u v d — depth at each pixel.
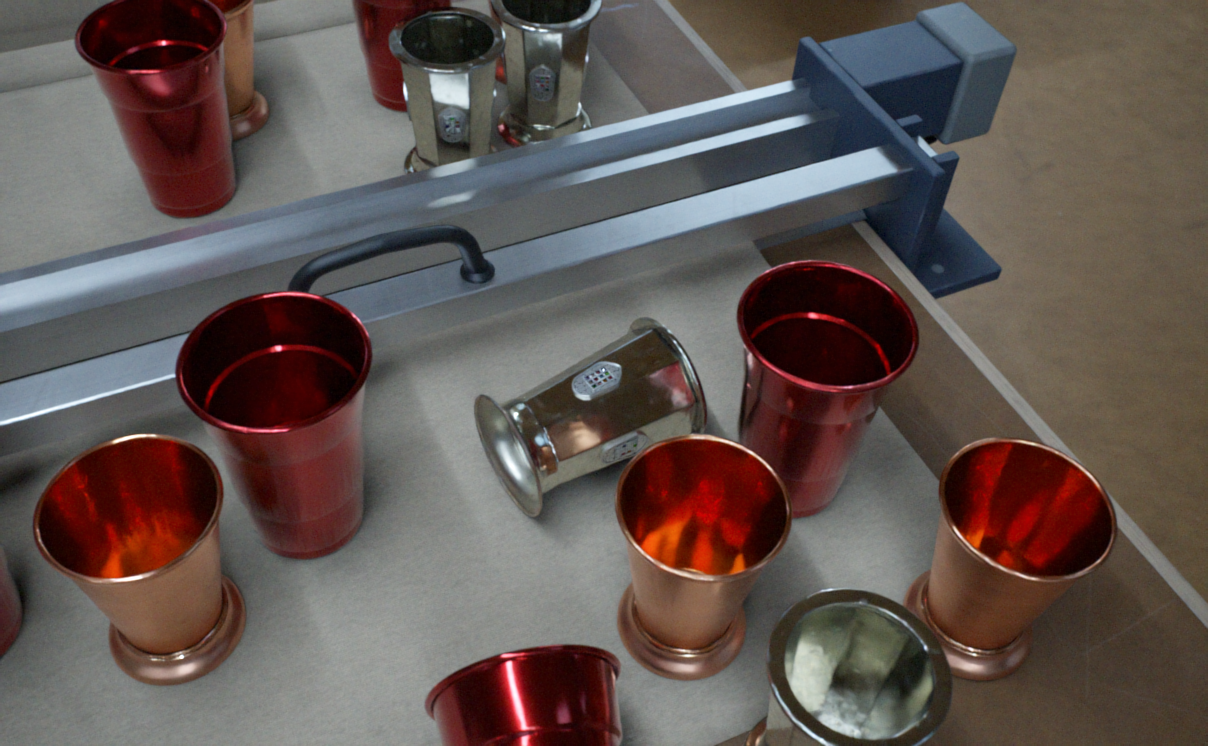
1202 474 1.873
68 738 0.581
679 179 0.841
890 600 0.527
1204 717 0.615
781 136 0.854
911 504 0.696
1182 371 2.020
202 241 0.754
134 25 0.793
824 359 0.678
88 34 0.764
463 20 0.833
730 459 0.589
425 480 0.693
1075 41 2.691
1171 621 0.652
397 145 0.899
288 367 0.635
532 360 0.757
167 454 0.577
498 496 0.687
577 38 0.841
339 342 0.616
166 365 0.658
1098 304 2.121
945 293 0.890
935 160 0.795
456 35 0.840
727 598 0.561
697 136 0.858
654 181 0.831
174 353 0.664
